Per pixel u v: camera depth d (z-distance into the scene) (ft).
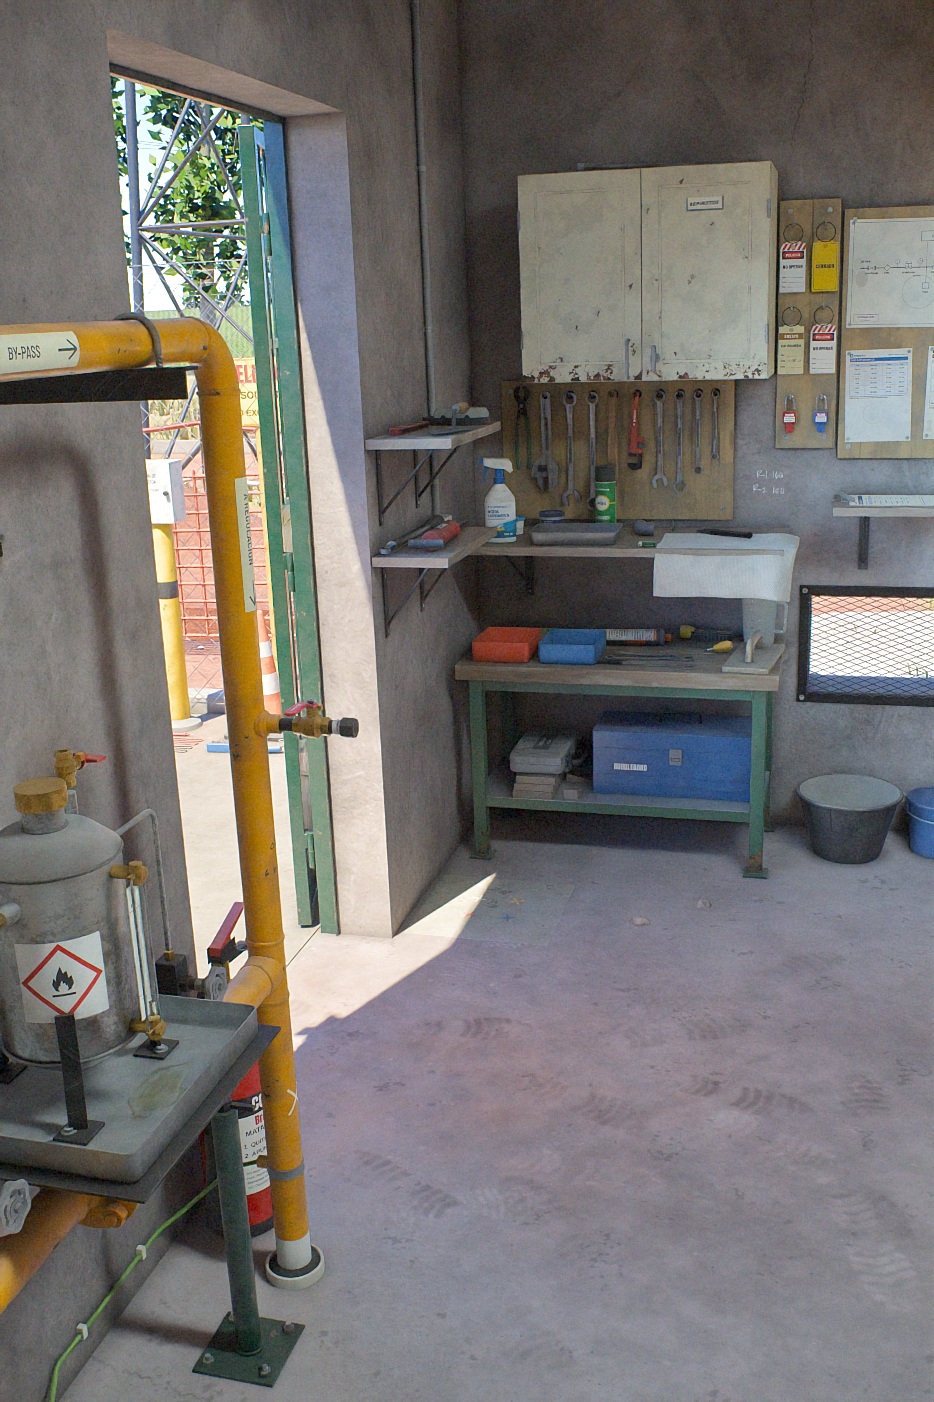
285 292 10.581
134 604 7.366
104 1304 7.232
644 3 12.373
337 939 11.988
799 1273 7.615
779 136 12.392
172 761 7.863
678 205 11.686
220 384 6.322
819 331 12.654
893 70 11.989
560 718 14.545
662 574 12.443
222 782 16.168
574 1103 9.372
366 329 10.729
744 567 12.231
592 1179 8.537
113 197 6.965
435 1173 8.658
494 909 12.475
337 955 11.688
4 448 6.154
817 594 13.443
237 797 6.917
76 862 4.983
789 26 12.110
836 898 12.419
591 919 12.195
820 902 12.351
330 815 11.769
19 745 6.366
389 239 11.172
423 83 11.874
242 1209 6.898
